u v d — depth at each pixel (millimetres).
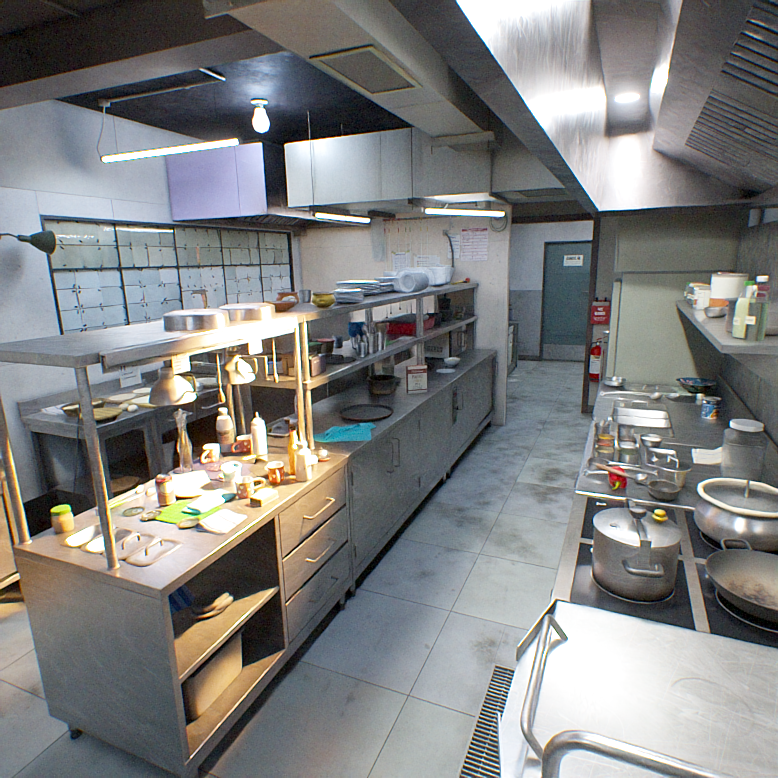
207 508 2082
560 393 7186
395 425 3216
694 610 1450
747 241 3300
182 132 4534
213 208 4373
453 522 3731
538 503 3989
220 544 1850
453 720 2131
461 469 4668
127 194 4148
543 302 9239
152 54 2286
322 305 2946
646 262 3831
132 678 1770
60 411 3593
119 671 1791
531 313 9316
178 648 1854
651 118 2678
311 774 1921
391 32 1842
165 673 1690
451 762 1954
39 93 2763
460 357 5270
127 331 2053
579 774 935
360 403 3647
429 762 1956
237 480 2231
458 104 2574
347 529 2737
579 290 8994
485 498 4093
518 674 1205
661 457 2544
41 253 3577
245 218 5234
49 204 3602
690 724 1029
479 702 2214
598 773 936
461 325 5116
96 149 3885
